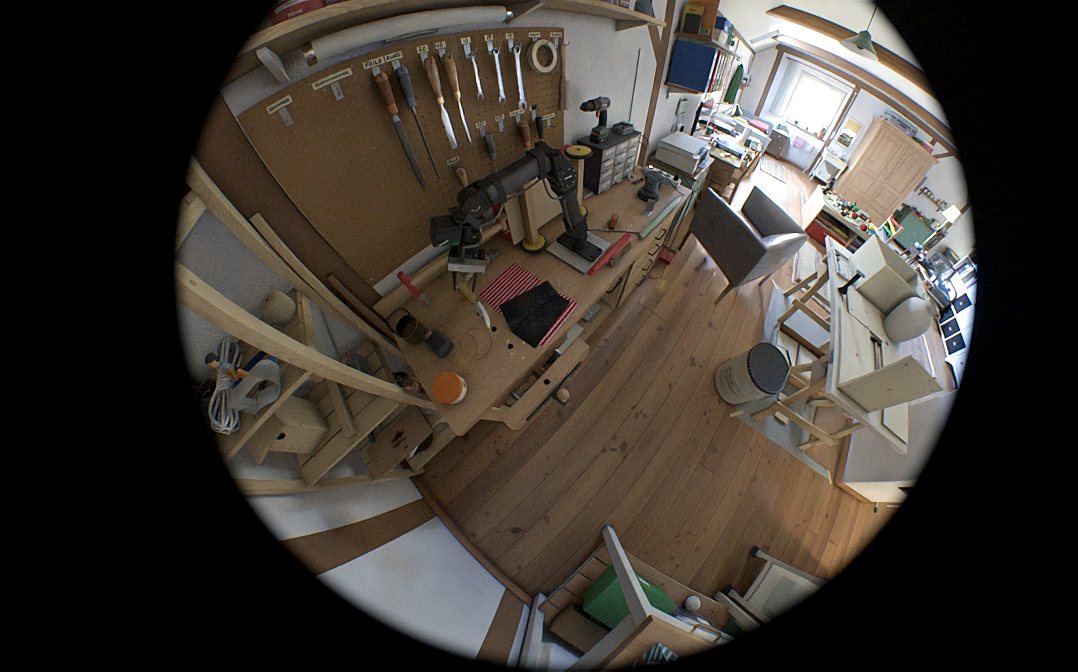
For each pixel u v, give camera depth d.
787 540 0.653
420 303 0.766
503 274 0.855
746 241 1.351
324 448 0.427
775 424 1.168
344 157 0.390
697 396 1.352
